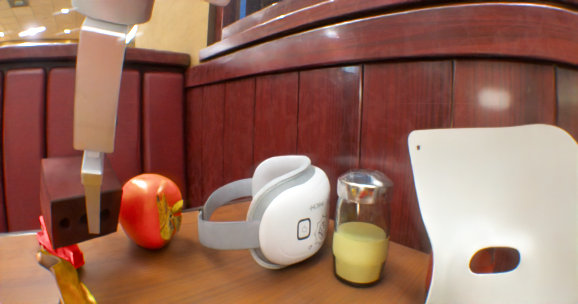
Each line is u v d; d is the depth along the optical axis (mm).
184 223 402
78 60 139
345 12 404
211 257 310
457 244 167
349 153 422
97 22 144
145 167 828
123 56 155
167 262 287
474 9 255
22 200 550
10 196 521
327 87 450
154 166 841
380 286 261
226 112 706
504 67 240
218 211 467
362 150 403
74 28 6058
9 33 4783
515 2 213
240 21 701
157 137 846
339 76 429
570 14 149
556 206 100
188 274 269
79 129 160
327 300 241
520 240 130
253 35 592
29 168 568
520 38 215
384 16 353
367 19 375
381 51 362
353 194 254
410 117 341
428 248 325
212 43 817
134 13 160
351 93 414
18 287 172
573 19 146
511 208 143
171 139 879
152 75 826
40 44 560
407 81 341
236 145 674
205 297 235
